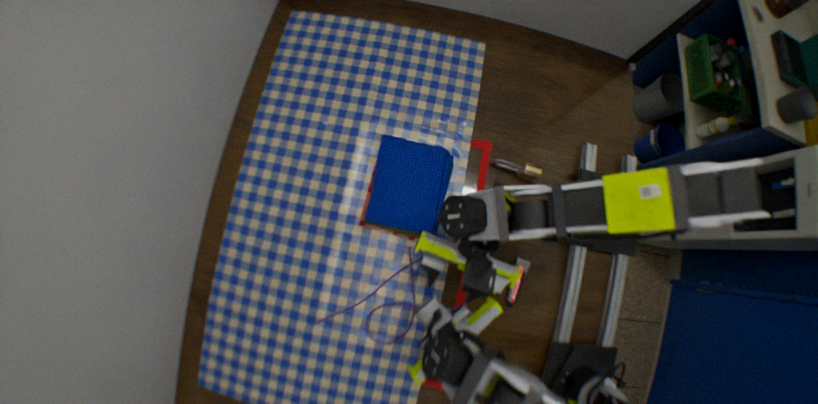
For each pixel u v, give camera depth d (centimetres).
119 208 42.9
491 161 71.3
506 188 39.4
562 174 70.8
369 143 71.8
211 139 65.8
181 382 63.5
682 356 122.7
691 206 26.3
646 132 158.5
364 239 68.7
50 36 25.4
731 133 105.0
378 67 74.3
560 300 66.3
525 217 39.2
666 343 136.0
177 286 61.8
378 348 65.0
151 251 52.2
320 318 66.0
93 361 38.7
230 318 65.9
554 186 37.3
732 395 88.9
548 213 38.0
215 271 67.4
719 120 93.0
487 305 48.9
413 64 74.7
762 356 82.1
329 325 65.9
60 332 32.6
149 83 43.9
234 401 63.1
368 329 65.8
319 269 67.6
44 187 29.1
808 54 62.9
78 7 27.7
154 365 55.0
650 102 144.1
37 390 27.9
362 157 71.3
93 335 38.9
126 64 38.2
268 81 74.2
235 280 67.2
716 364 102.2
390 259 68.1
